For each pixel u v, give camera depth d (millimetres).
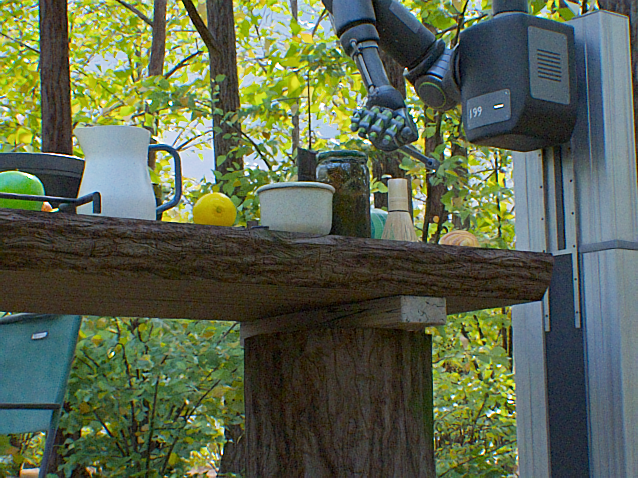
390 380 2431
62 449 13481
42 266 2014
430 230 20470
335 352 2411
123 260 2071
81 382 10104
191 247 2122
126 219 2065
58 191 2315
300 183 2291
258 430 2474
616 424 2700
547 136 2753
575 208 2805
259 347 2488
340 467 2387
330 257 2255
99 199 2058
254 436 2484
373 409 2404
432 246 2365
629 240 2776
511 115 2705
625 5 4189
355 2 2773
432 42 2862
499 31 2738
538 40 2733
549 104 2734
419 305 2383
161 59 42232
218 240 2143
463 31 2813
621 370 2702
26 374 4204
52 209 2265
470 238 2470
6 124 38547
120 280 2124
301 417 2415
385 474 2396
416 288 2369
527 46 2714
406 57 2858
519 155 2929
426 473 2496
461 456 10731
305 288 2271
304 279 2248
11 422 4171
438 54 2884
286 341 2448
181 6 45317
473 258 2407
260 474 2462
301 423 2413
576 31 2842
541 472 2824
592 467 2734
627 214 2782
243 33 35197
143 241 2078
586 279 2776
